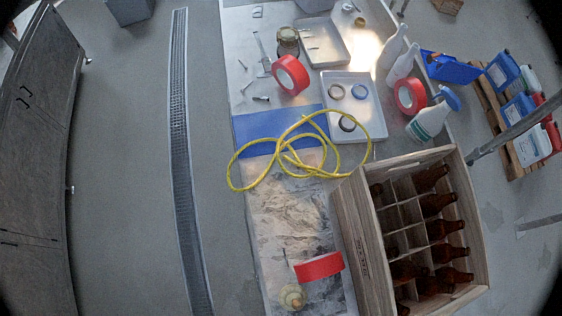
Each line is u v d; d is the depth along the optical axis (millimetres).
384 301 511
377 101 893
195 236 1753
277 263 754
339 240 777
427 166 717
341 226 767
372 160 853
